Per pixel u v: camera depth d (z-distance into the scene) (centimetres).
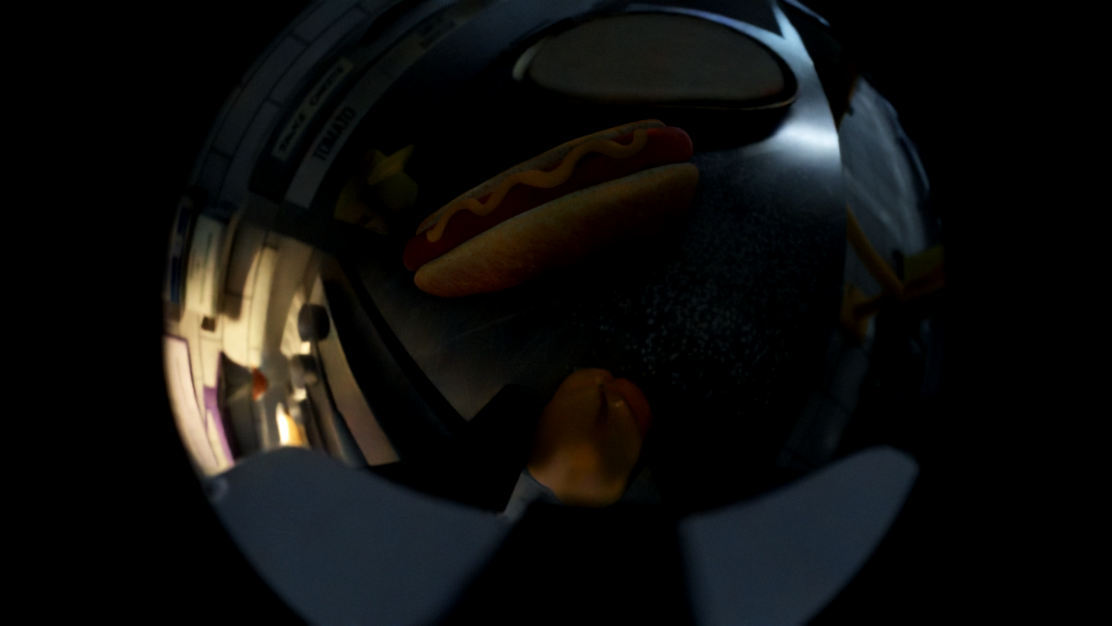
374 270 21.0
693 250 10.7
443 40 15.1
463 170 18.2
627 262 11.8
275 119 6.2
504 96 19.1
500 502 5.5
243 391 23.0
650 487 9.4
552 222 8.9
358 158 18.1
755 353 8.8
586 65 14.4
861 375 48.5
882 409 34.4
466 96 22.6
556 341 12.5
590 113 13.8
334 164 15.9
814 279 7.9
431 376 15.3
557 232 9.1
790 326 8.2
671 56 11.6
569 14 19.1
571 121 15.0
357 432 18.1
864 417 42.0
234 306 22.0
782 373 8.1
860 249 34.0
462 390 14.1
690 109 9.8
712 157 10.8
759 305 9.1
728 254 10.0
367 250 22.7
